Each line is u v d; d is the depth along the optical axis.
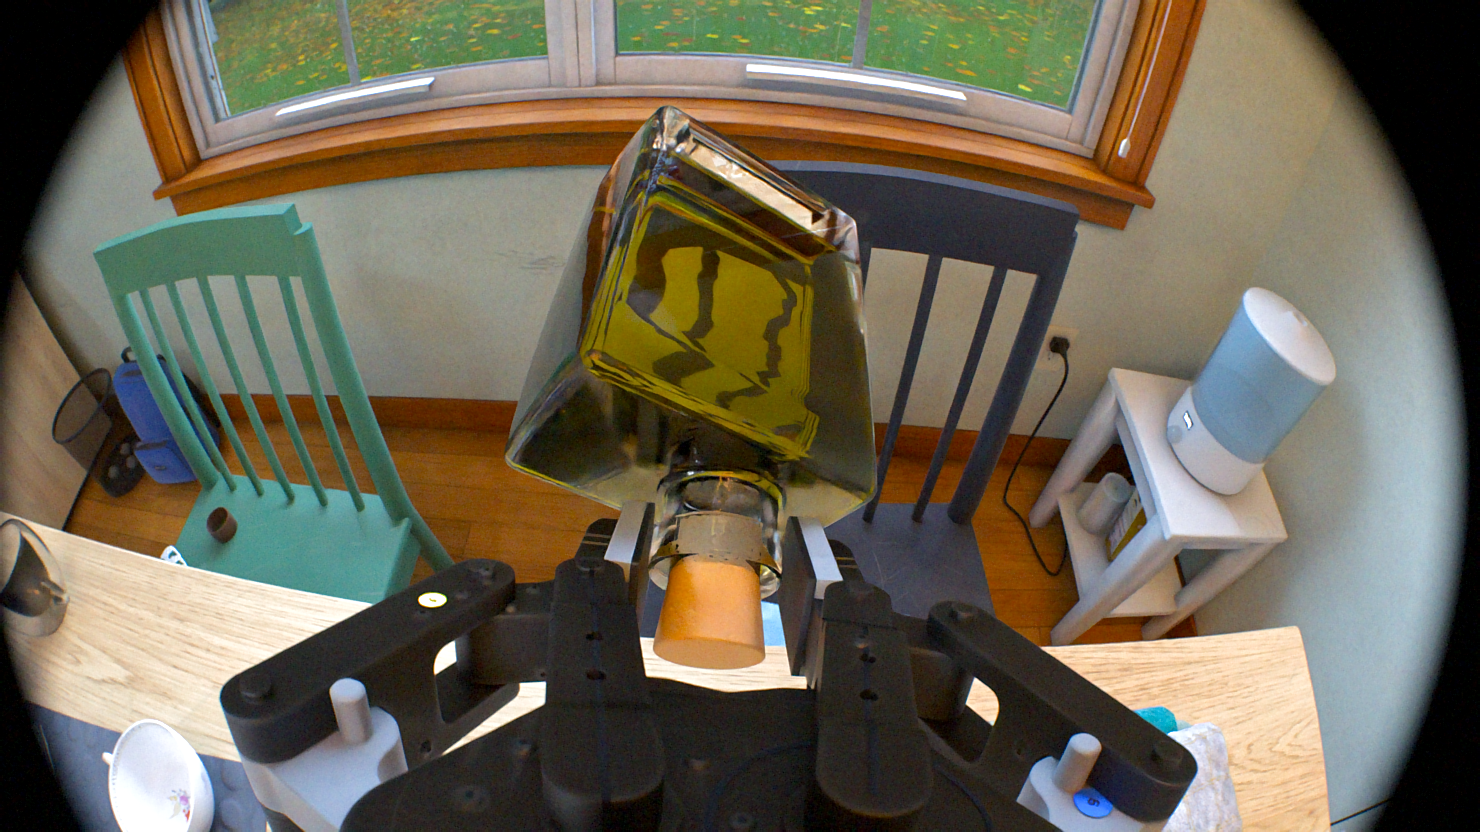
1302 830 0.293
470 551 1.259
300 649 0.076
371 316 1.169
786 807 0.065
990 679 0.097
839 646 0.089
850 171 0.494
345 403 0.631
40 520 1.042
